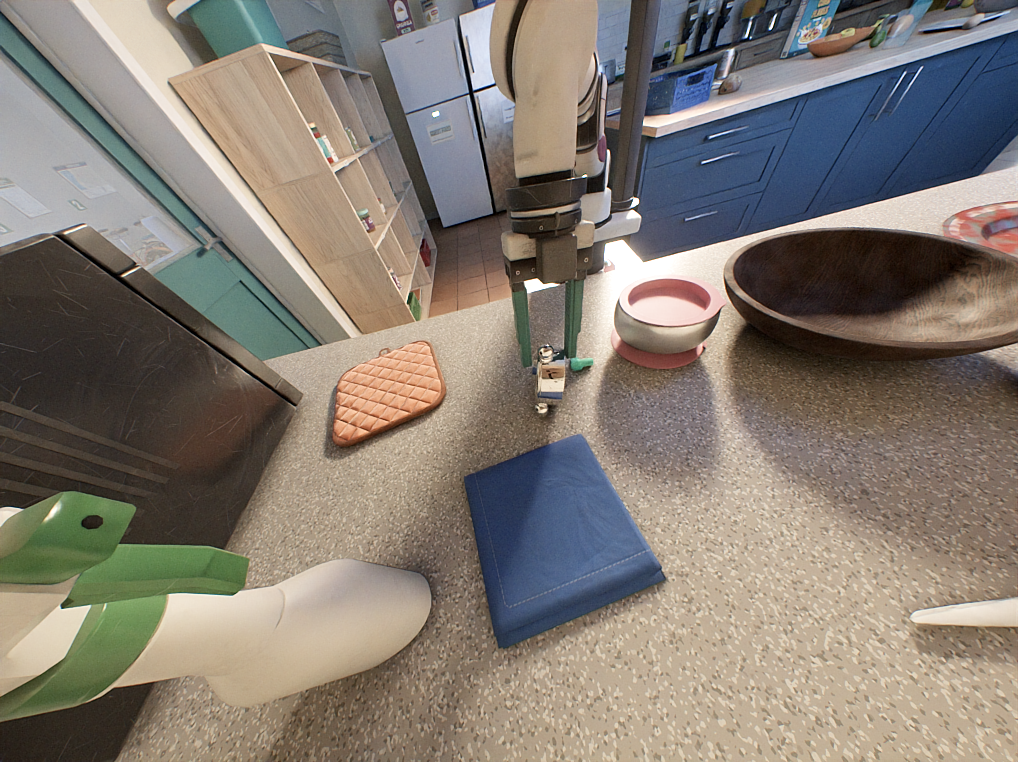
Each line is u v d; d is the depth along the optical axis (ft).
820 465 0.819
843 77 3.958
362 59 9.980
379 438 1.266
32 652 0.249
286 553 1.000
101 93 2.968
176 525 0.898
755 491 0.812
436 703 0.668
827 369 1.013
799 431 0.894
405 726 0.654
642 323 1.074
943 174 5.452
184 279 3.518
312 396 1.588
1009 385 0.850
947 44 3.825
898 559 0.658
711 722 0.565
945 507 0.700
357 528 1.004
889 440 0.823
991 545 0.641
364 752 0.641
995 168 6.466
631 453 0.966
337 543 0.983
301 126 3.607
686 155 4.690
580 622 0.707
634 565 0.742
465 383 1.382
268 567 0.980
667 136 4.463
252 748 0.686
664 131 4.186
